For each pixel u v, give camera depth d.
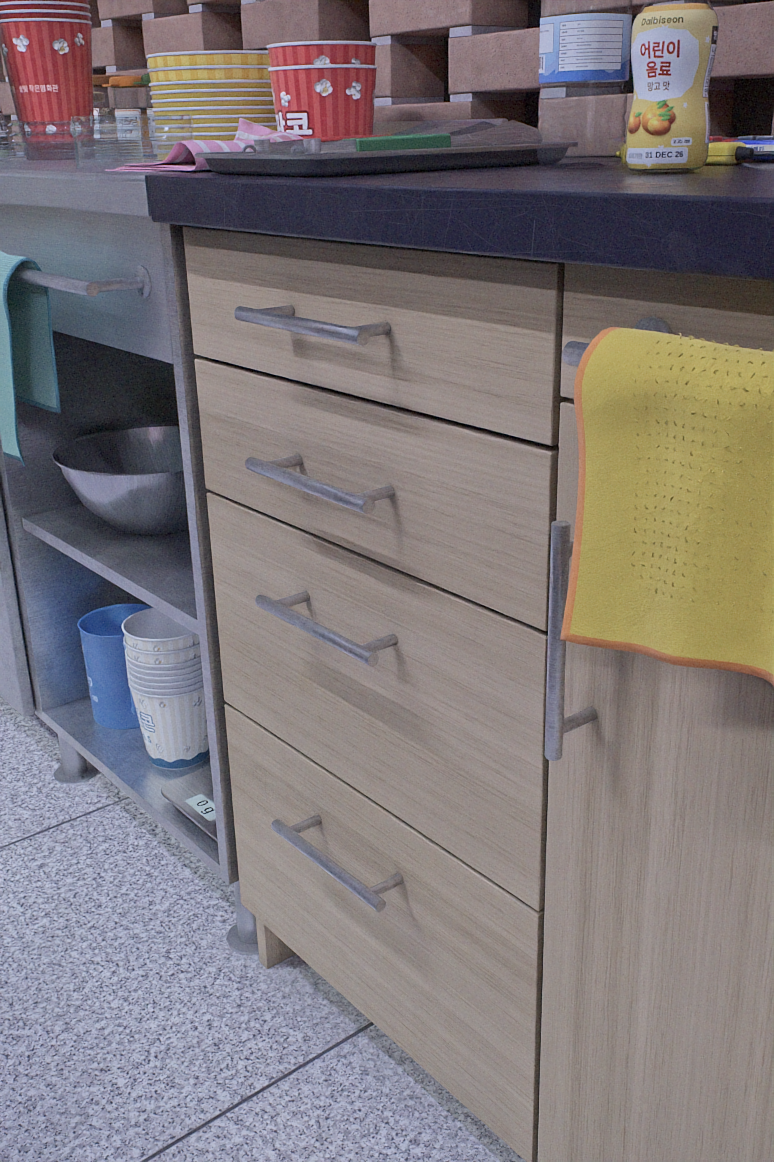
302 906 1.223
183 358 1.117
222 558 1.169
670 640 0.626
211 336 1.076
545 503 0.783
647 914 0.807
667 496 0.607
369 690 1.015
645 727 0.762
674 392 0.581
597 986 0.870
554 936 0.896
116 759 1.581
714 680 0.707
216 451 1.124
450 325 0.814
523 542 0.810
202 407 1.123
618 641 0.663
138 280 1.126
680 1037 0.812
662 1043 0.828
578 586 0.670
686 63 0.793
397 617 0.954
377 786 1.045
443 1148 1.139
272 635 1.128
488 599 0.856
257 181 0.904
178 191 0.999
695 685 0.720
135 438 1.651
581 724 0.787
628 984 0.841
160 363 1.684
